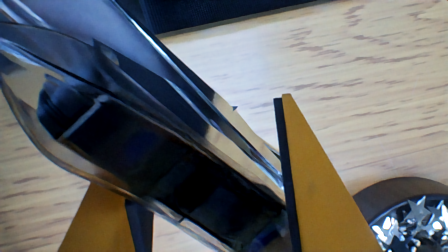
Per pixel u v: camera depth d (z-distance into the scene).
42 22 0.256
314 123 0.456
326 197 0.211
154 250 0.443
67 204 0.432
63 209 0.432
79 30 0.260
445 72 0.470
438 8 0.467
